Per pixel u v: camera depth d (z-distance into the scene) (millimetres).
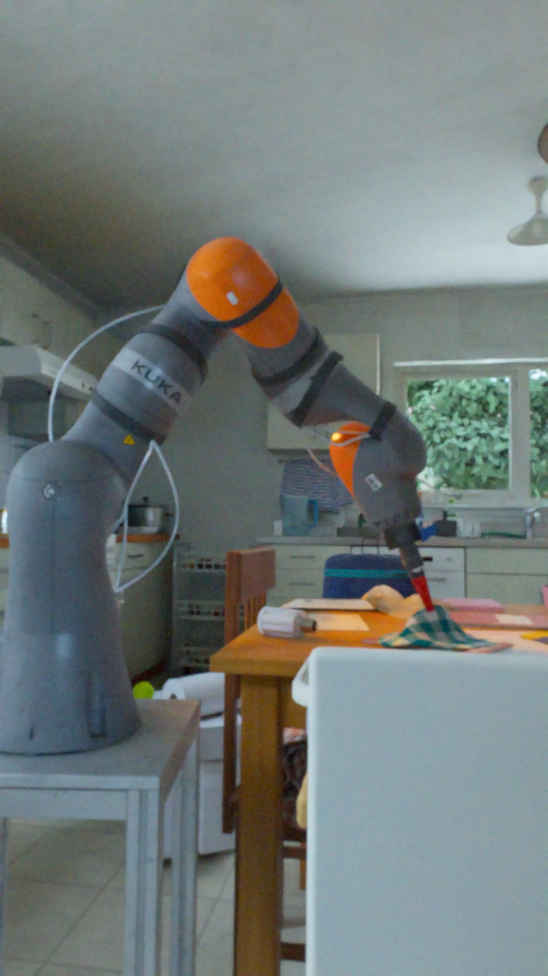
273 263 3754
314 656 476
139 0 1901
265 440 4341
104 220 3256
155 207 3116
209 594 4346
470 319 4173
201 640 4292
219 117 2430
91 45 2080
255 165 2746
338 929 461
